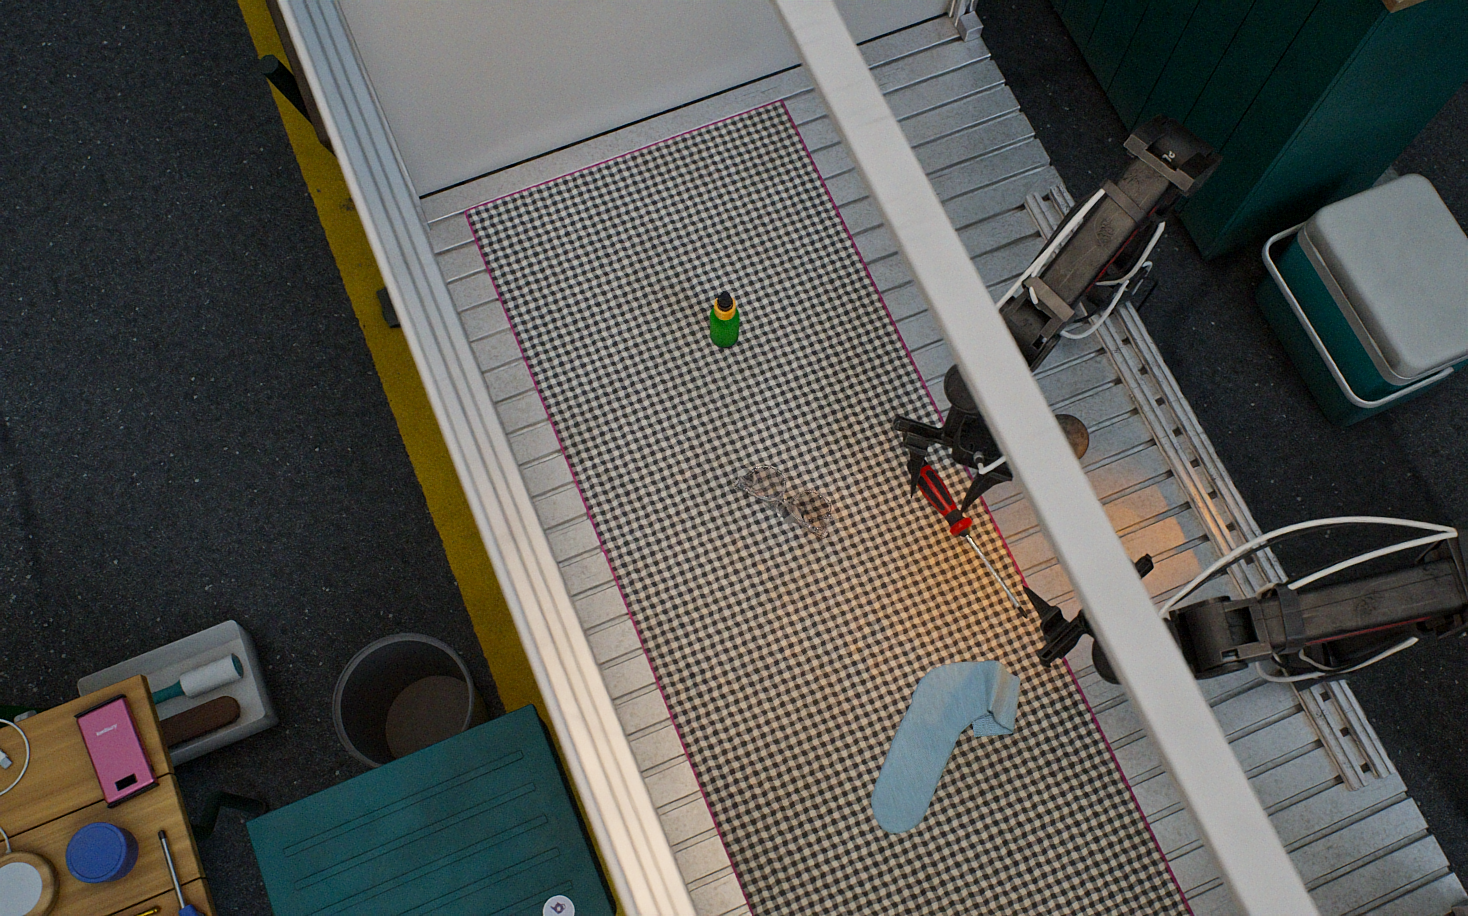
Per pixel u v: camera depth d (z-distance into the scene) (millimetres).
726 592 1776
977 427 1579
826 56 928
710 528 1804
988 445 1565
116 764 1847
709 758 1708
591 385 1866
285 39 2106
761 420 1854
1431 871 1680
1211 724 788
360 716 2436
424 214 1917
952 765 1710
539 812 1969
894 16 2024
